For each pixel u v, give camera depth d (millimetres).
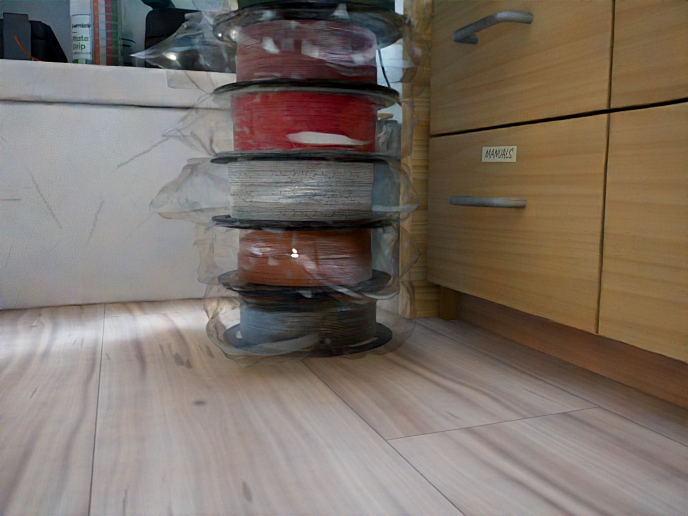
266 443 424
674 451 413
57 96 858
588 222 529
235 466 389
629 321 490
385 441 429
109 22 942
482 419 470
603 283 515
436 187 778
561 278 564
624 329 495
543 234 586
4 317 817
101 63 1062
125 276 916
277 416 474
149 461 395
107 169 891
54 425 453
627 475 379
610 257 507
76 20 1148
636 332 484
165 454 406
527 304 613
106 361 618
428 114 799
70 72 859
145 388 537
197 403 501
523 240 615
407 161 811
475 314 782
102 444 420
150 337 716
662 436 438
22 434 436
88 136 877
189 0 1387
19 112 843
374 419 469
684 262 440
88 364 607
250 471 383
